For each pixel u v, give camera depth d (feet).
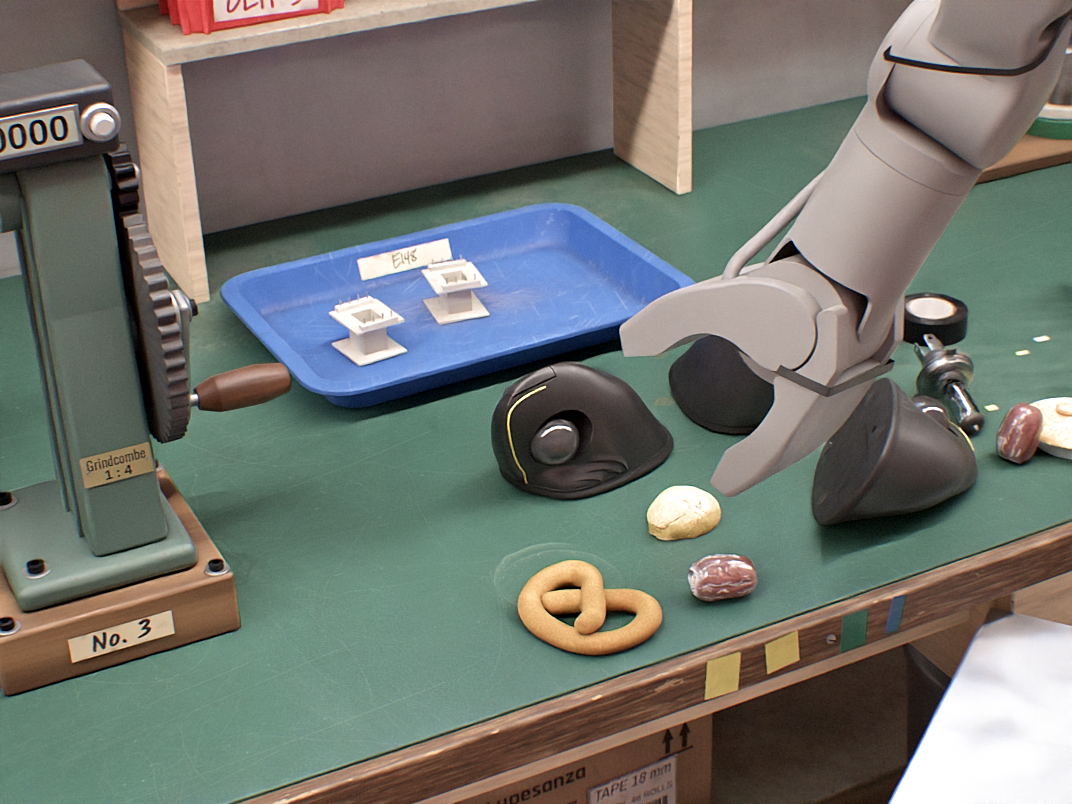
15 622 3.313
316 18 4.648
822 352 2.934
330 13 4.683
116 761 3.163
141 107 4.817
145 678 3.374
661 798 5.864
